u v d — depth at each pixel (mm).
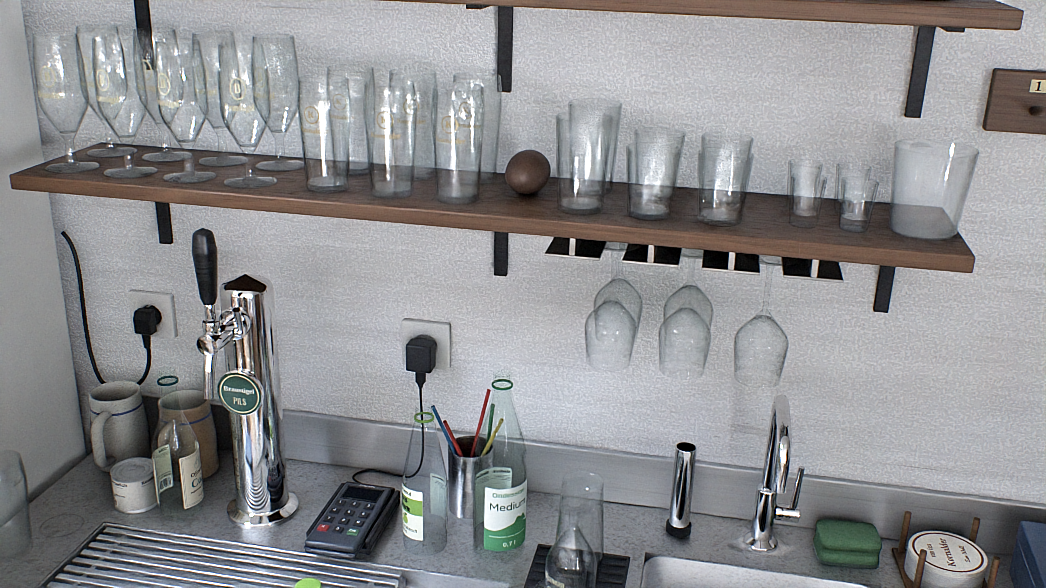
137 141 1614
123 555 1488
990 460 1512
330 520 1515
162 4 1526
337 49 1495
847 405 1527
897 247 1217
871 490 1550
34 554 1478
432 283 1596
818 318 1490
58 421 1701
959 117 1355
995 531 1533
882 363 1494
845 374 1511
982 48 1320
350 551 1460
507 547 1477
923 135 1372
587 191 1420
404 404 1683
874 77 1359
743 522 1606
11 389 1577
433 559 1493
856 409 1527
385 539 1537
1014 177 1367
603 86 1436
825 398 1531
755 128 1413
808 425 1551
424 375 1609
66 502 1607
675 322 1537
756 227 1279
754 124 1412
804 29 1356
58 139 1642
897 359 1487
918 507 1544
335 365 1684
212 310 1364
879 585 1464
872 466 1554
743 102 1404
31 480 1647
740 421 1572
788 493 1580
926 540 1494
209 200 1371
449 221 1311
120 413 1663
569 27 1417
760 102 1400
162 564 1470
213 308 1364
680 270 1507
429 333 1614
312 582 1109
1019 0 1292
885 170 1398
